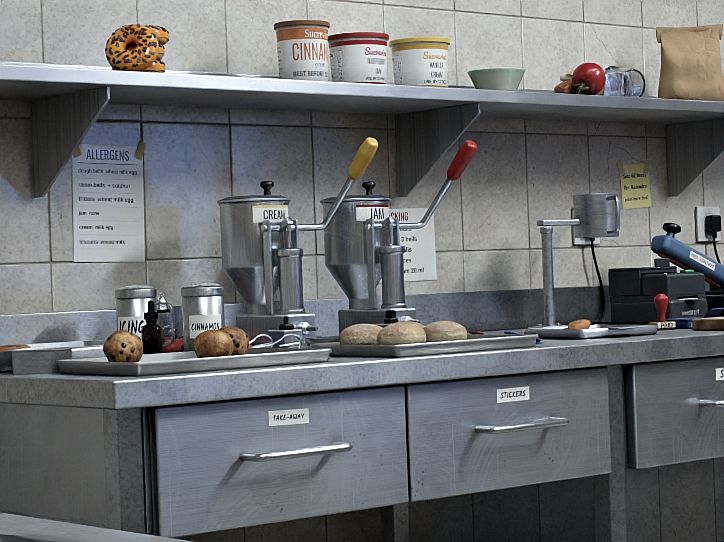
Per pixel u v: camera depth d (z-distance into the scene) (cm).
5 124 317.2
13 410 283.2
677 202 433.3
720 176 444.0
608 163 417.9
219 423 261.7
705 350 329.1
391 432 282.8
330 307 360.3
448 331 295.2
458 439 292.0
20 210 318.7
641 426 320.6
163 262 337.8
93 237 327.9
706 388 332.4
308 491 271.9
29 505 280.3
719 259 438.4
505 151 396.4
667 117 409.7
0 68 286.3
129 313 312.5
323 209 344.4
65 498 272.3
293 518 270.0
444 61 357.6
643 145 425.9
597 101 375.9
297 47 335.9
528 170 400.9
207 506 260.0
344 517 364.4
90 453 266.7
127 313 312.6
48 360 274.0
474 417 294.4
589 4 415.0
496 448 297.5
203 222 343.9
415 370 283.4
